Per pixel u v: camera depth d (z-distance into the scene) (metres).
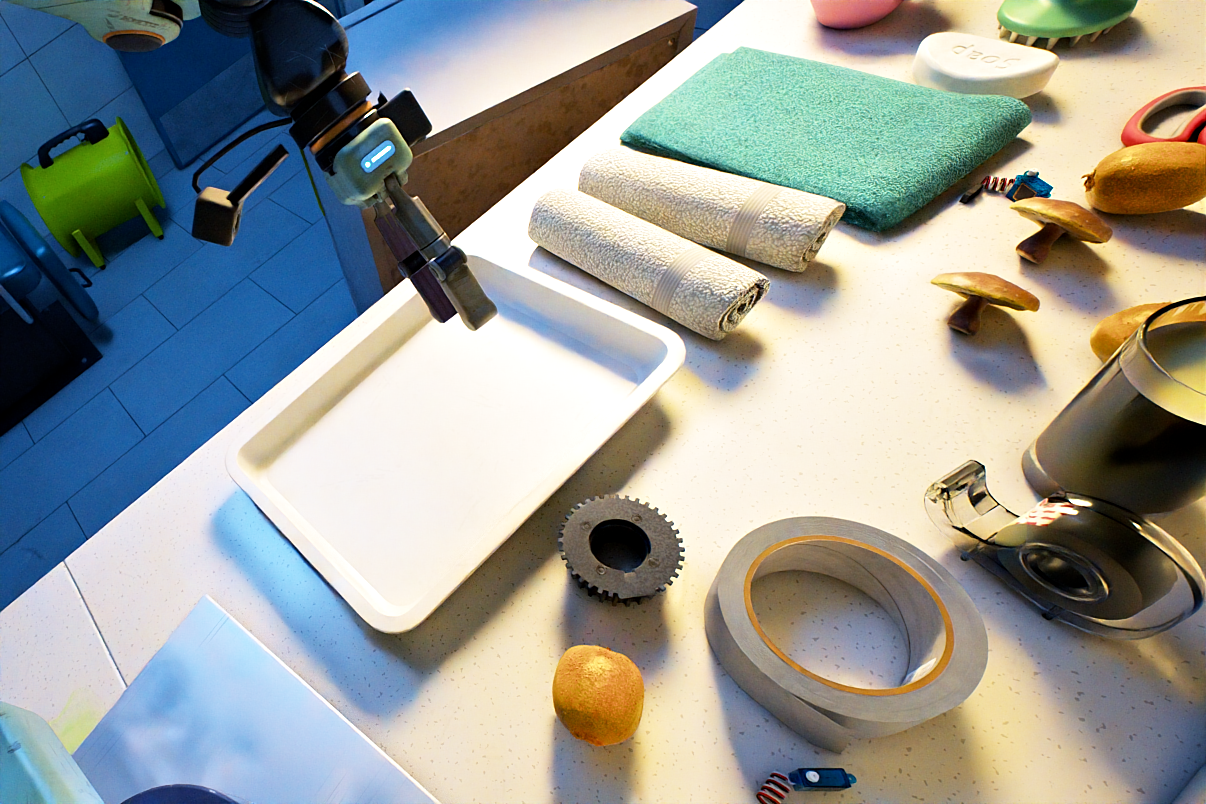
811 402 0.451
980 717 0.334
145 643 0.522
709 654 0.388
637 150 0.646
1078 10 0.530
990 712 0.333
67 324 2.376
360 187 0.324
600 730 0.355
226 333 2.064
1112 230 0.417
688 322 0.496
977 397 0.417
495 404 0.531
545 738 0.392
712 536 0.424
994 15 0.589
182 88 2.558
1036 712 0.328
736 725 0.365
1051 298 0.436
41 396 2.187
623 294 0.554
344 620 0.476
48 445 2.053
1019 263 0.456
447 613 0.454
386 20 1.075
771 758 0.352
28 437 2.108
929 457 0.407
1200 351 0.309
